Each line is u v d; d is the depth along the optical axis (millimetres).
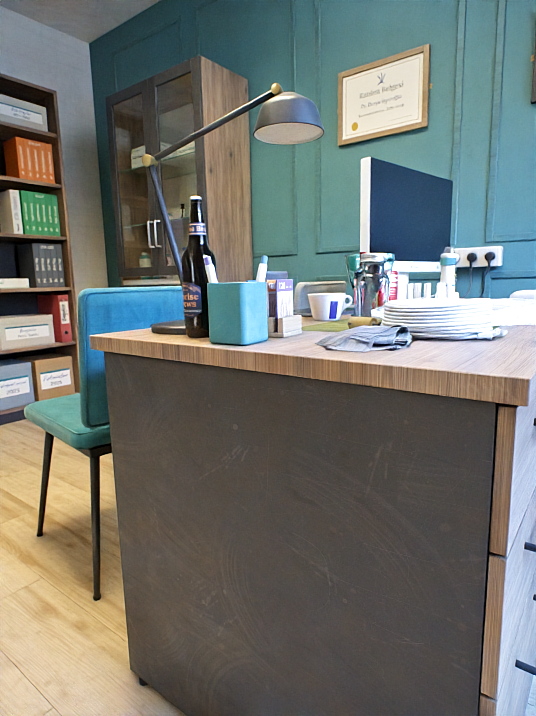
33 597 1241
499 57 1798
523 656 689
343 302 1061
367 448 554
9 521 1646
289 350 631
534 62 1721
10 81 2679
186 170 2899
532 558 677
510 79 1792
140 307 1152
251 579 713
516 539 519
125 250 2893
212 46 2662
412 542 535
